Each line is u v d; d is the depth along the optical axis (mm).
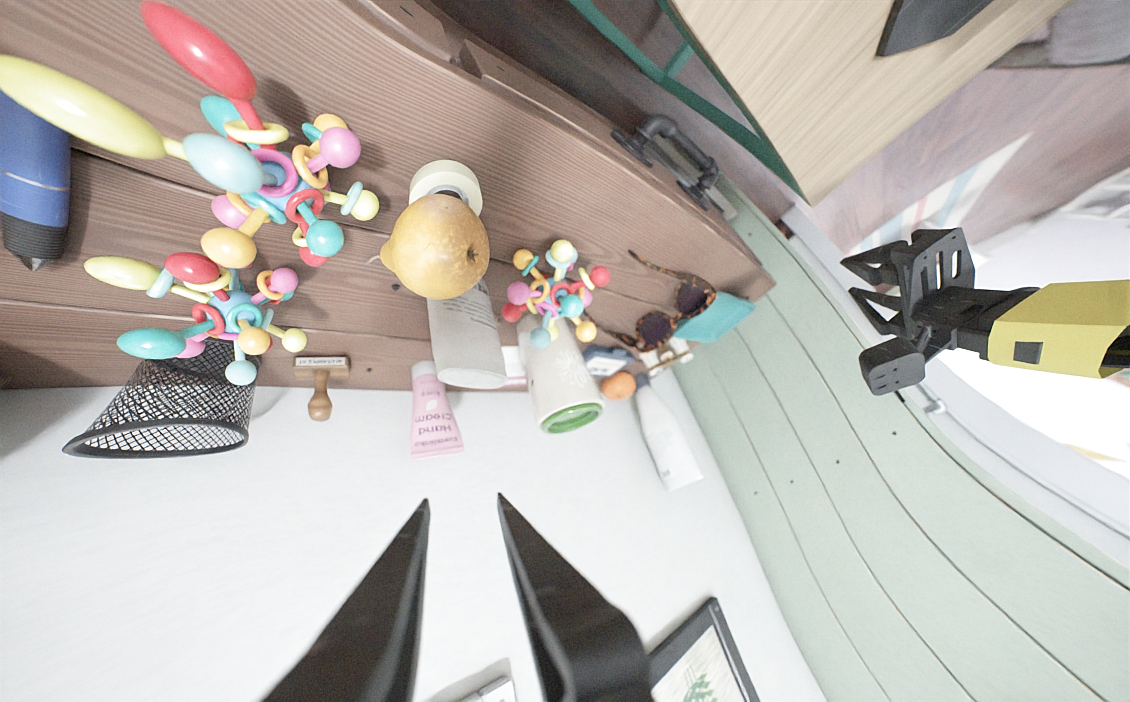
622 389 630
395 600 71
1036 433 962
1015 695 446
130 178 160
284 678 52
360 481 363
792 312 719
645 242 360
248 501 279
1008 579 440
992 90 1329
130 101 140
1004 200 2418
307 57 139
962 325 217
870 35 286
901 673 508
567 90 847
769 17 245
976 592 456
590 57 777
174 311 226
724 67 271
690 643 458
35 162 147
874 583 532
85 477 242
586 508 537
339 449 368
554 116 240
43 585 218
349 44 140
